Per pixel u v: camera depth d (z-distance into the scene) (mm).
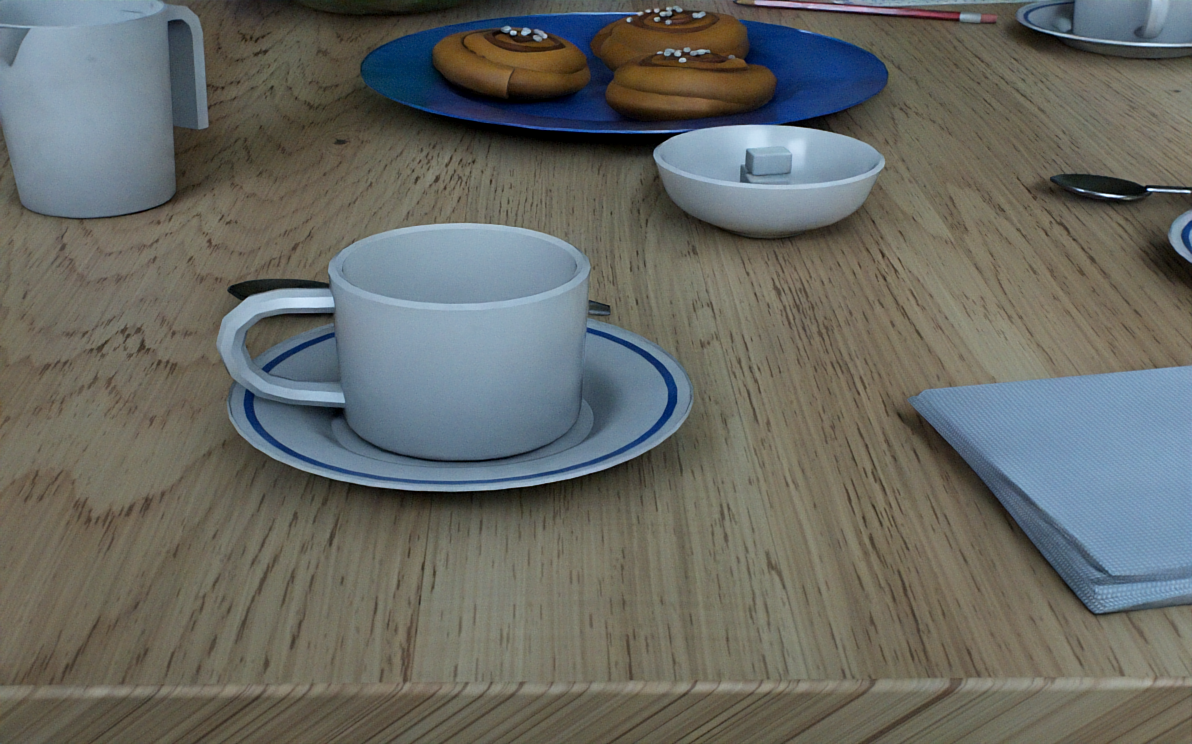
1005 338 615
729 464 520
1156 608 445
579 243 708
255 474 512
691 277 672
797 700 413
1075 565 445
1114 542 444
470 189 776
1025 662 421
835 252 700
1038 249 705
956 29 1098
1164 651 426
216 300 645
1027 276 675
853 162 735
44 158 718
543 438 514
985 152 837
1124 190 768
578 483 508
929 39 1070
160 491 502
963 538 479
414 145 842
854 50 957
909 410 557
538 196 767
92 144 714
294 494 501
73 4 752
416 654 423
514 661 420
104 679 412
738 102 843
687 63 849
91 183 724
